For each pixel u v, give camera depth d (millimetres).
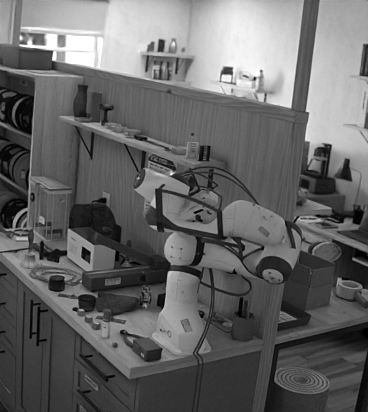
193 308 2328
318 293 2770
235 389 2415
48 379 2765
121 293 2722
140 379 2152
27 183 3575
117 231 3069
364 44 4870
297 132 2271
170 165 2856
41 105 3369
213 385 2346
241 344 2376
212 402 2365
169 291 2320
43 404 2830
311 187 5265
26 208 3790
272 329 2444
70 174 3560
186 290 2298
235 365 2383
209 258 2234
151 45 6741
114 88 3214
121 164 3192
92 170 3433
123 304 2530
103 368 2370
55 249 2977
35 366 2872
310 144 5695
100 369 2390
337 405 3833
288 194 2319
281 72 5931
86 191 3498
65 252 3085
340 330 2737
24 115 3653
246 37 6284
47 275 2820
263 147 2384
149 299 2590
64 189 3224
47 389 2781
